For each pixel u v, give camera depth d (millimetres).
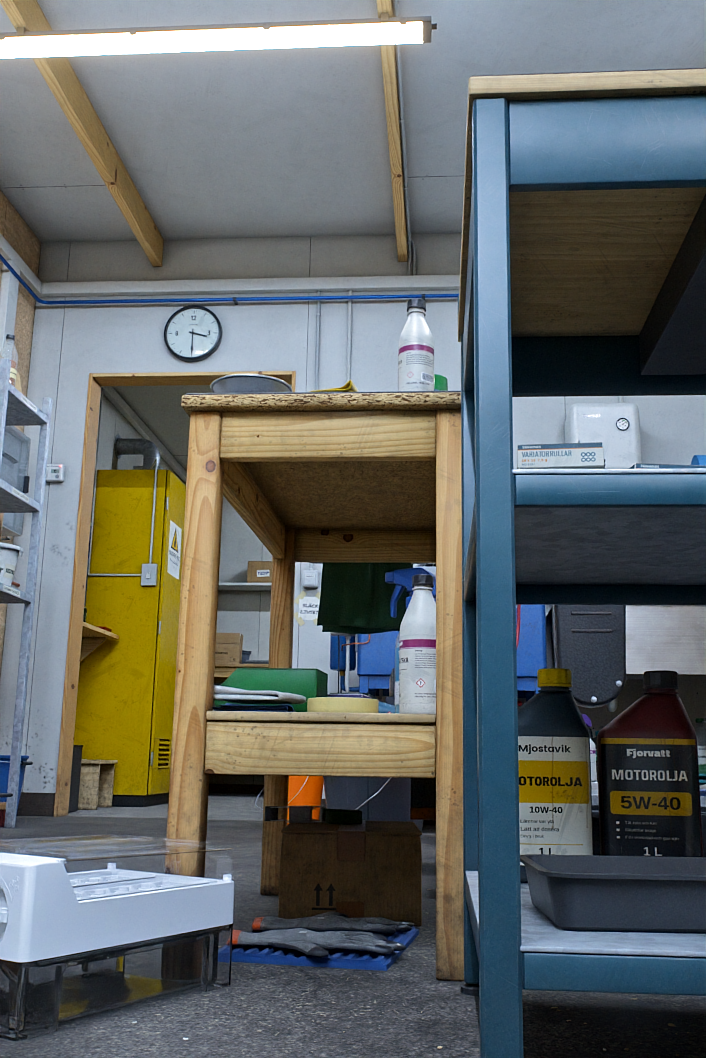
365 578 2259
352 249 4956
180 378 4910
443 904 1305
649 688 1198
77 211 4795
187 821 1352
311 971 1329
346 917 1659
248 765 1368
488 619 797
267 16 3510
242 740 1375
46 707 4573
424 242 4936
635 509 932
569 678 1197
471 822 1254
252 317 4917
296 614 4578
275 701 1480
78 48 3365
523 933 798
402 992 1219
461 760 1343
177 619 5959
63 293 4979
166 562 5718
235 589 7870
